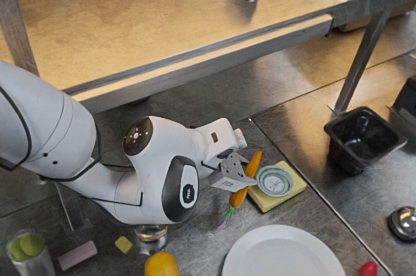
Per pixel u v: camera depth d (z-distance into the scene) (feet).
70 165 1.782
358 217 3.498
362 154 3.945
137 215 2.325
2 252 3.087
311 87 4.529
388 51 5.054
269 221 3.413
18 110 1.540
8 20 1.851
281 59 4.811
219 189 3.582
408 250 3.330
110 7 2.748
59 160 1.731
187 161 2.314
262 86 4.485
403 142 3.639
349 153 3.521
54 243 3.161
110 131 3.922
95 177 2.287
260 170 3.523
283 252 3.162
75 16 2.655
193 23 2.698
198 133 2.531
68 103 1.750
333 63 4.829
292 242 3.195
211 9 2.818
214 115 4.153
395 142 3.709
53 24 2.584
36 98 1.619
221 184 2.737
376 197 3.643
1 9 1.803
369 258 3.261
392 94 4.546
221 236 3.294
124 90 2.344
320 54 4.923
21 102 1.573
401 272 3.204
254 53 2.727
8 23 1.860
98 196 2.322
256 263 3.089
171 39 2.571
